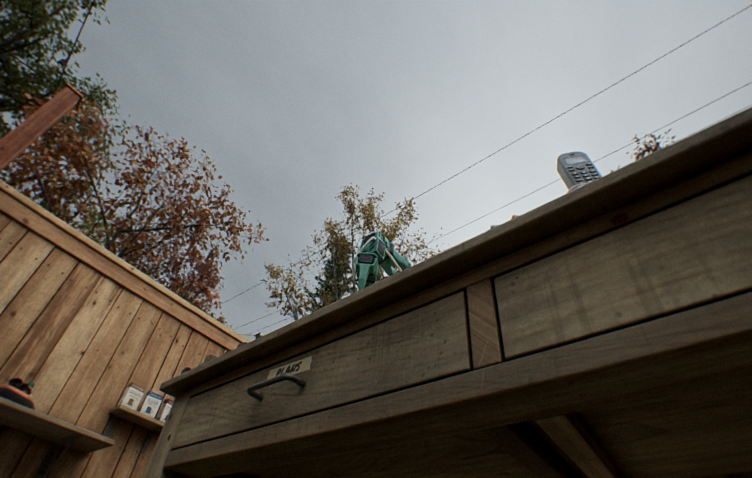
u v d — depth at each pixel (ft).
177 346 8.072
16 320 6.011
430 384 1.558
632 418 1.675
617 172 1.385
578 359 1.232
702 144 1.231
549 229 1.551
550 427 1.530
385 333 1.899
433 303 1.796
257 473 2.947
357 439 1.826
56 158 14.009
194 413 2.755
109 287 7.346
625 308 1.221
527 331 1.405
